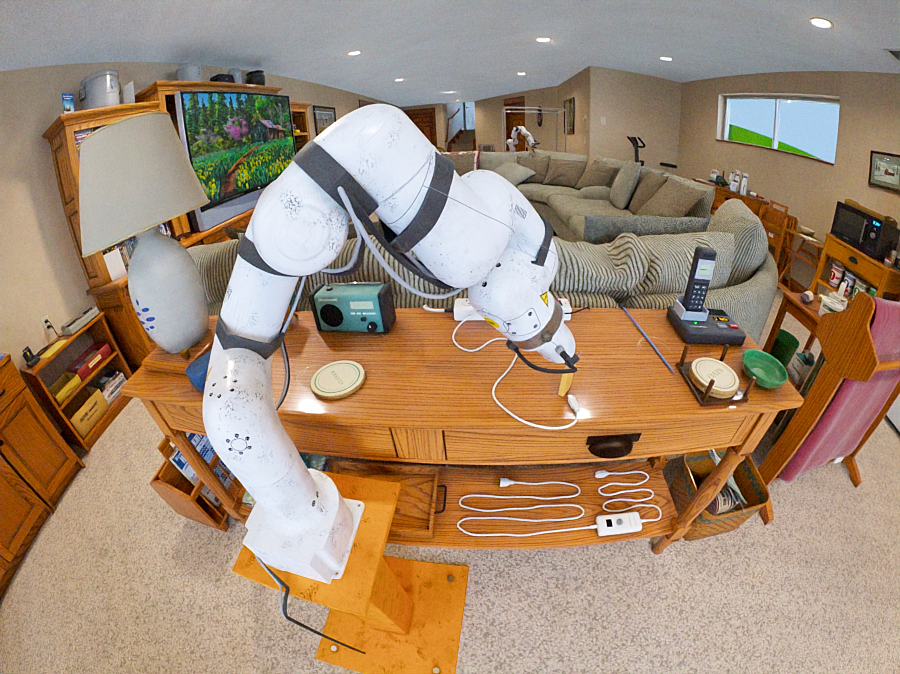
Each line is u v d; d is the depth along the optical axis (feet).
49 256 3.403
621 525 2.613
